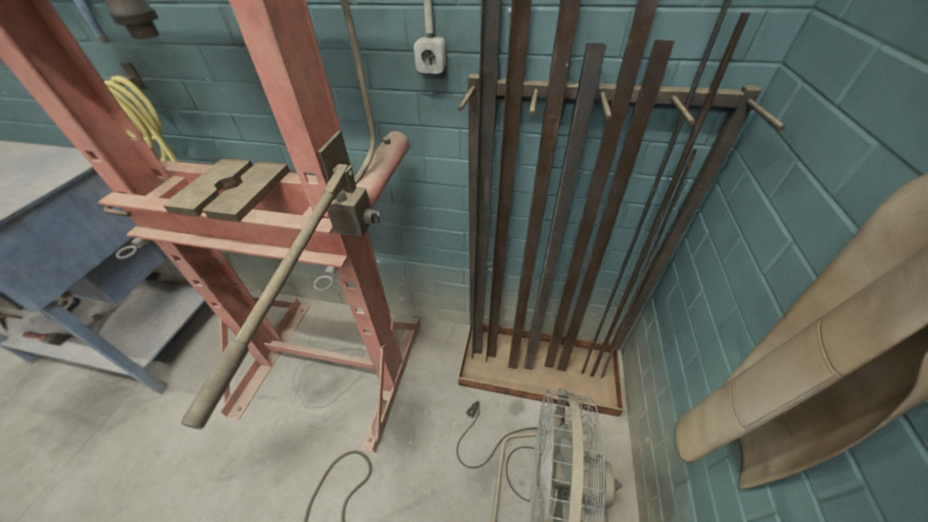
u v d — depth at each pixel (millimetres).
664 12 772
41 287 1115
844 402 533
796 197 694
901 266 381
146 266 1479
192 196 906
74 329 1228
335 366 1642
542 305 1315
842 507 522
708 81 842
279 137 1224
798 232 677
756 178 826
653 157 995
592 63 797
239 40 1019
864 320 398
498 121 1020
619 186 998
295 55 654
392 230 1421
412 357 1661
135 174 1016
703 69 784
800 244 668
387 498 1275
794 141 720
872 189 543
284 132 720
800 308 635
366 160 856
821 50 680
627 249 1235
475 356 1646
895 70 531
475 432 1421
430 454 1370
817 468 569
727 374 833
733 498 755
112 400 1563
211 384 497
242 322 1496
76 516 1268
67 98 848
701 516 858
